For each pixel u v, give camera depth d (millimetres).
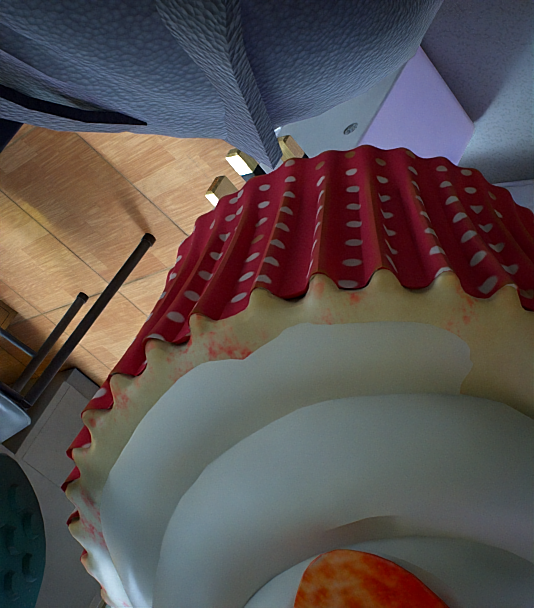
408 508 94
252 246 119
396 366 99
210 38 179
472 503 94
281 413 101
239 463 99
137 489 107
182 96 203
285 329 100
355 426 96
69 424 2891
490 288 101
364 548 95
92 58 189
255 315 101
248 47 195
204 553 99
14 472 115
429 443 95
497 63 360
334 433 96
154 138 1882
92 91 203
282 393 100
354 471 94
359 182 125
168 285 133
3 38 189
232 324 101
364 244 109
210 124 224
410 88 360
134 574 113
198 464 104
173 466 105
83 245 2341
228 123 223
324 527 95
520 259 112
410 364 99
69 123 210
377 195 121
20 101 199
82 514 118
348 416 98
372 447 95
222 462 102
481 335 99
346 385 100
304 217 120
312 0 195
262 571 98
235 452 102
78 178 2118
